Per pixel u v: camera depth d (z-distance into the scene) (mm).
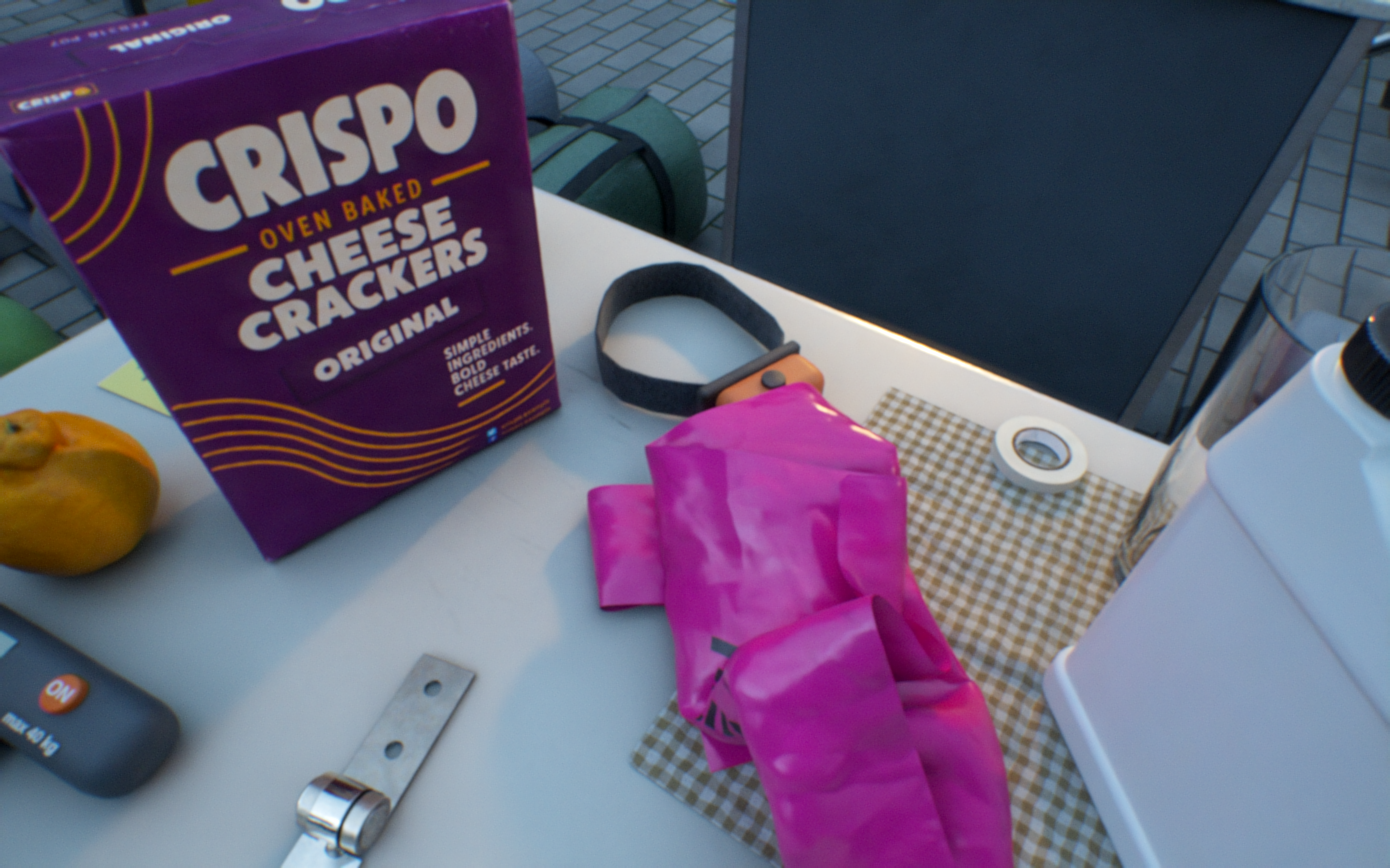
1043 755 324
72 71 241
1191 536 246
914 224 996
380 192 298
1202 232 823
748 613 322
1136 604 275
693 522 344
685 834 301
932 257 1011
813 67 944
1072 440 430
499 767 315
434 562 378
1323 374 203
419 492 405
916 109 907
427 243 322
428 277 332
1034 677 347
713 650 318
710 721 297
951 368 480
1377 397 187
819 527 328
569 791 310
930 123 908
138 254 257
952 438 440
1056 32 785
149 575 368
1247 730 231
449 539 387
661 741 323
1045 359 1012
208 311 282
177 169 250
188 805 302
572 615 361
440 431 387
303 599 362
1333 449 196
